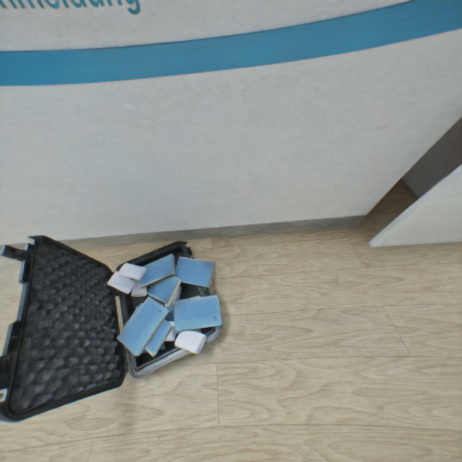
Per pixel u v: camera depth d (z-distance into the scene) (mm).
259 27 456
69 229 1046
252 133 658
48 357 546
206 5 427
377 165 795
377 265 1005
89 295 785
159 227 1071
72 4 424
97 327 736
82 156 698
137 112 587
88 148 674
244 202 939
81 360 632
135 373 755
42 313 576
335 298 931
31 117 591
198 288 920
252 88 550
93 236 1111
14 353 477
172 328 799
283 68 517
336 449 675
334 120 636
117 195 861
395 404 725
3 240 1101
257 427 710
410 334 835
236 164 758
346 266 1014
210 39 462
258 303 945
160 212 969
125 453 704
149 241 1175
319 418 713
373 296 924
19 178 766
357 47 492
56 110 576
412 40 499
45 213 935
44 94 545
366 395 739
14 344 491
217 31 457
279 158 744
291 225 1109
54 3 424
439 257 1009
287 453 675
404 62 530
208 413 738
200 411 743
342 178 842
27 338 530
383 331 845
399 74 550
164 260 989
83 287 781
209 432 712
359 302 913
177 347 790
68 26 447
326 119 631
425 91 590
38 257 680
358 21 458
